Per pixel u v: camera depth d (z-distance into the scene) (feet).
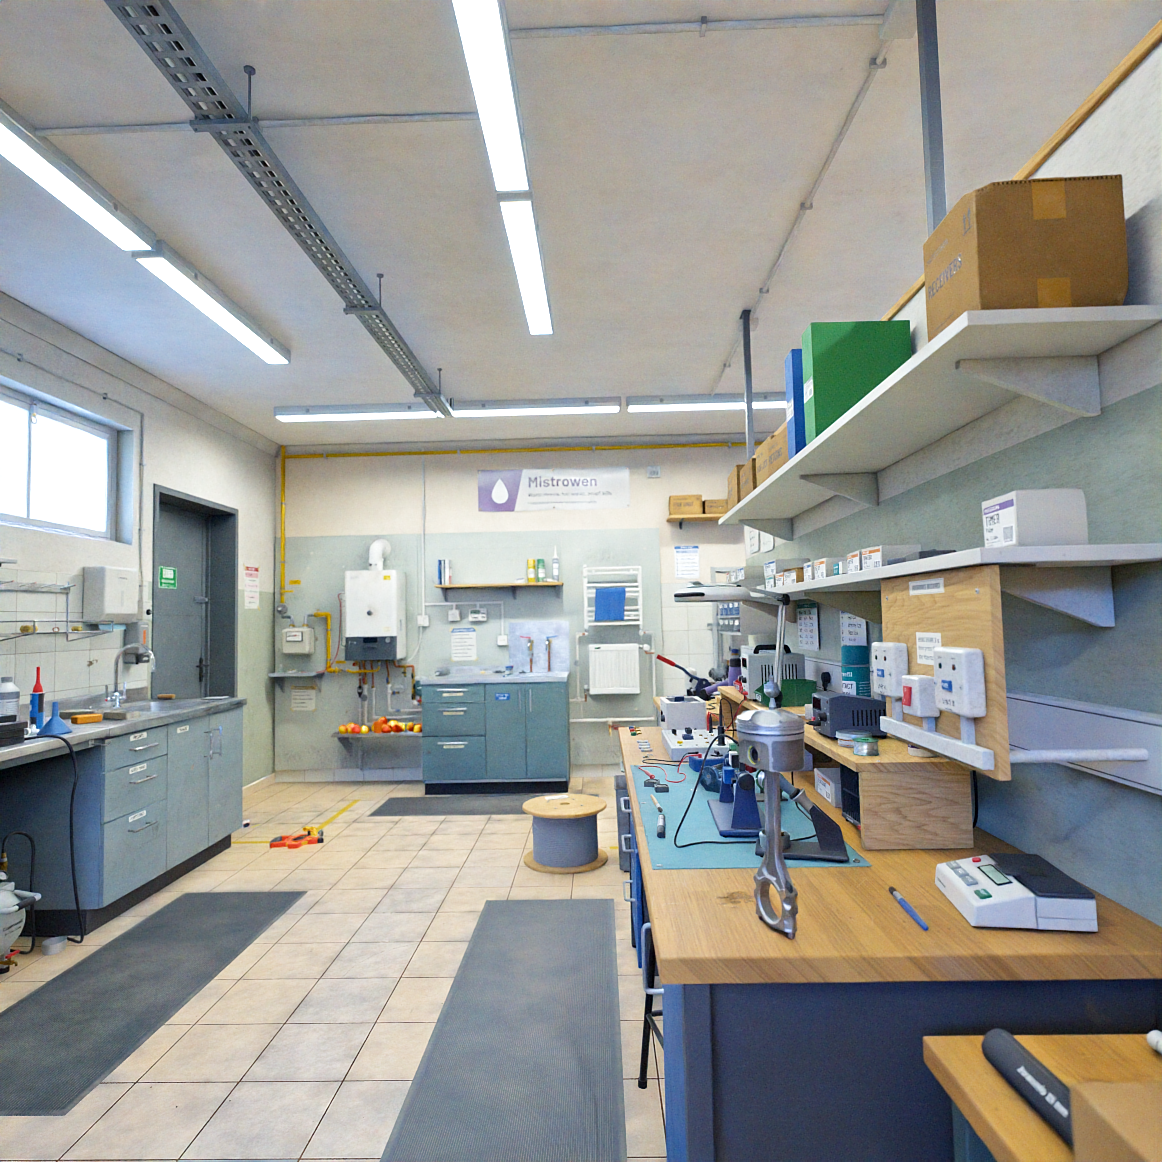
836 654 7.702
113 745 10.465
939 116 5.375
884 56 6.539
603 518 20.168
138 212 8.825
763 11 6.099
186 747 12.301
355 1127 6.140
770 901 3.634
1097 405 3.577
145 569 14.482
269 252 9.832
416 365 12.862
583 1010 7.881
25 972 9.080
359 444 20.216
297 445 20.213
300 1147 5.918
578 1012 7.853
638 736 8.879
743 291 11.322
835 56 6.607
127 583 13.246
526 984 8.485
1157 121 3.196
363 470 20.410
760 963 3.042
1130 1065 2.576
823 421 5.569
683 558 20.037
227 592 17.975
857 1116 3.122
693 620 19.925
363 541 20.173
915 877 3.920
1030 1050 2.677
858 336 5.607
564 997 8.163
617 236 9.619
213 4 5.912
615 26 6.189
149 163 7.905
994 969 3.018
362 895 11.428
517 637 19.907
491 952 9.319
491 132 7.178
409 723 19.463
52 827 10.243
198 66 5.926
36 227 9.102
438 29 6.210
